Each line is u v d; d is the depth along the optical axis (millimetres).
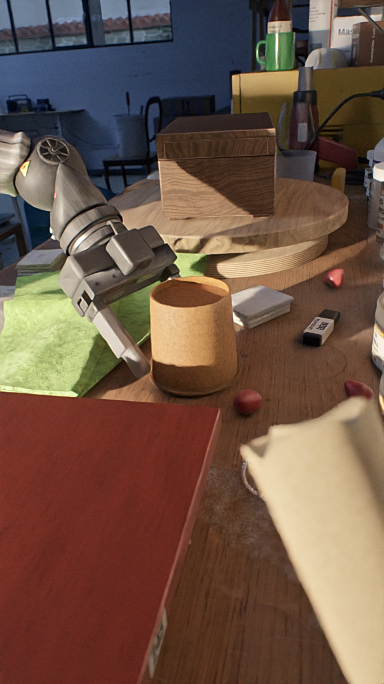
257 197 736
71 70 5877
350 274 733
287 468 100
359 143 1448
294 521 102
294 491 100
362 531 97
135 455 333
